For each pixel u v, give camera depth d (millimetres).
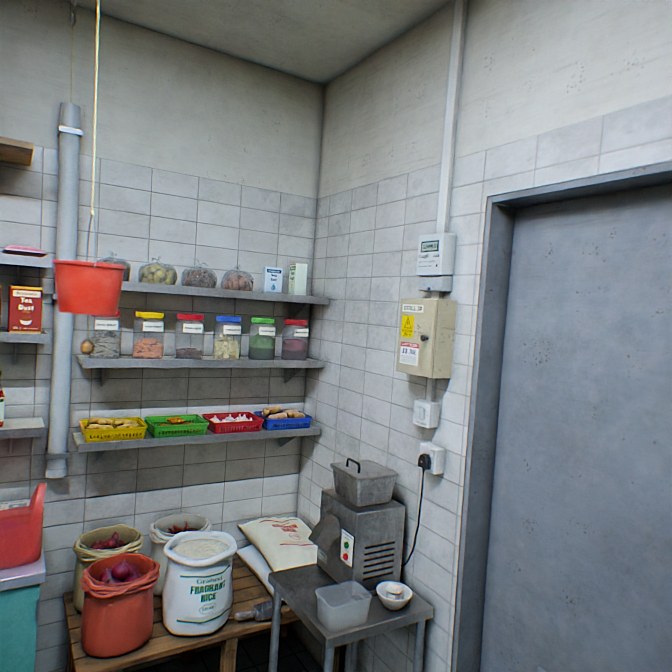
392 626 1796
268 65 2528
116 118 2242
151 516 2437
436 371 1827
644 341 1418
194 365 2258
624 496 1452
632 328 1446
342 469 2003
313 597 1893
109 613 1868
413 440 2028
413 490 2019
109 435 2173
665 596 1362
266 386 2671
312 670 2527
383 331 2212
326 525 1944
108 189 2246
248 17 2124
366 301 2325
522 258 1758
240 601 2282
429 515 1940
